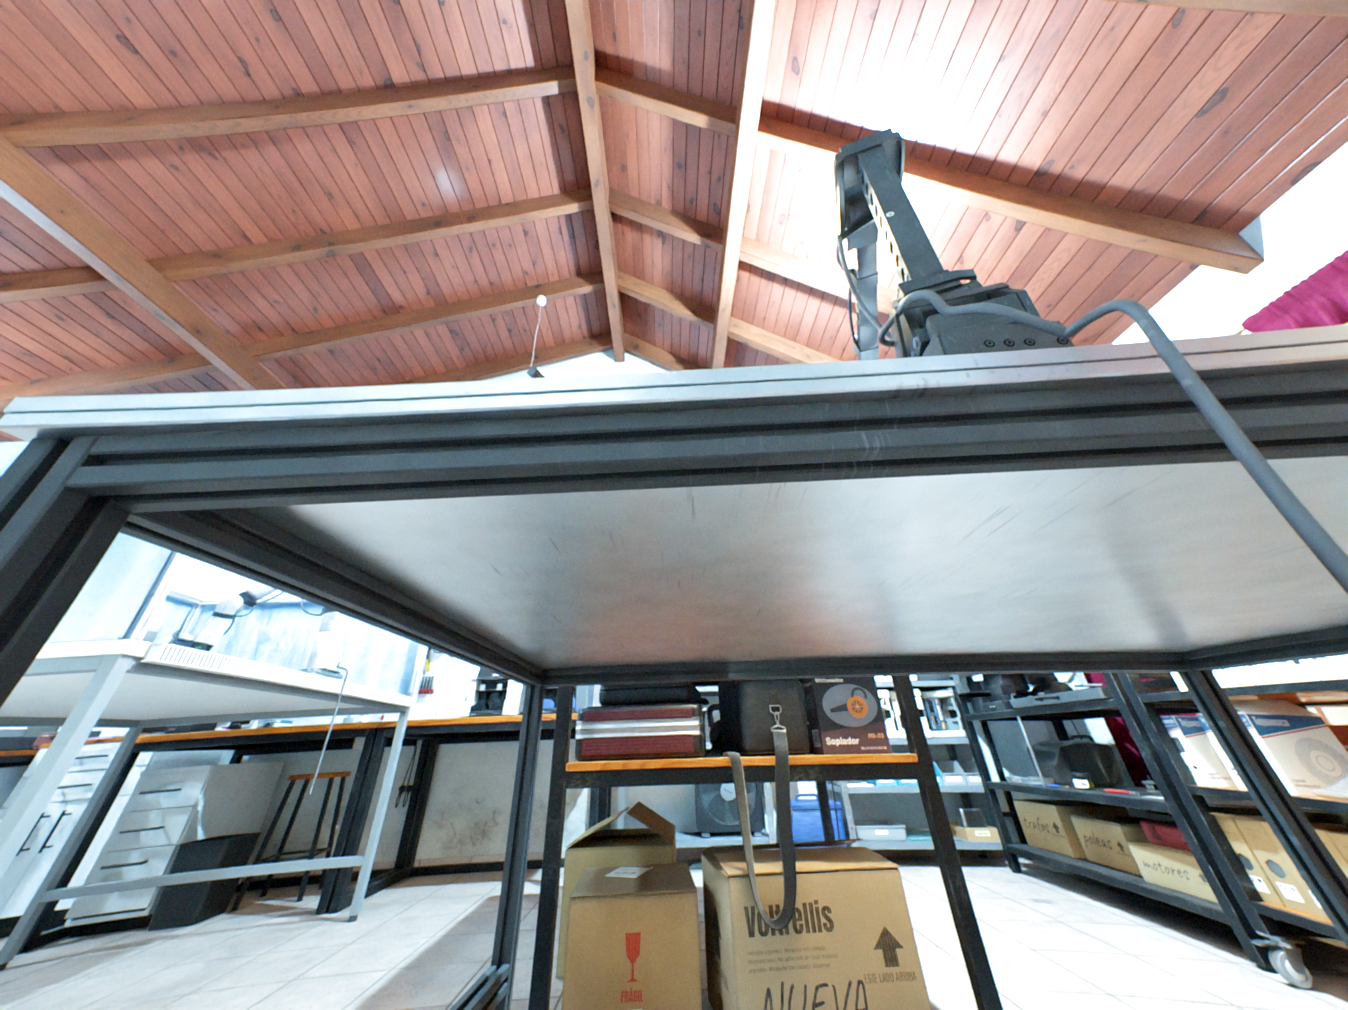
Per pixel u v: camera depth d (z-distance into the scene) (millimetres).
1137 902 2210
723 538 515
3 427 326
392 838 3039
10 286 3131
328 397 325
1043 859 2425
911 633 964
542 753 3251
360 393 326
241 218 3245
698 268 3899
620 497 427
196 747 2651
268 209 3246
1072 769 2530
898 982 1147
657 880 1378
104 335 3592
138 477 314
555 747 1332
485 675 2880
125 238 3172
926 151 2565
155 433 332
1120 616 861
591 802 2485
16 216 2974
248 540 439
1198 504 469
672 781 1293
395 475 311
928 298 388
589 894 1267
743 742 1421
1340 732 2020
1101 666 1175
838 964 1145
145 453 326
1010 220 2605
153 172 2957
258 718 2513
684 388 315
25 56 2536
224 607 2103
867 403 314
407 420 324
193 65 2671
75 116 2684
